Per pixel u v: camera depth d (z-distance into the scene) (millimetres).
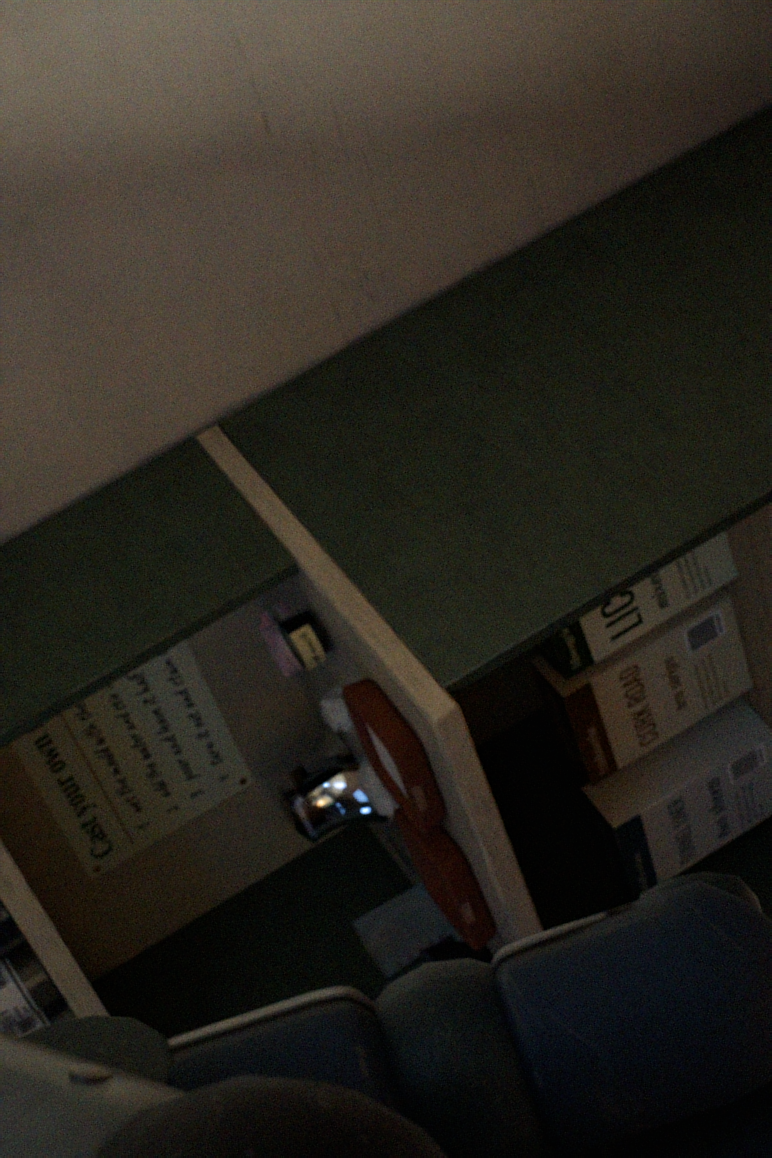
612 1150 155
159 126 2314
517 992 146
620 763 2603
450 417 2441
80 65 2237
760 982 145
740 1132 153
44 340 2389
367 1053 145
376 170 2465
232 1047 147
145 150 2321
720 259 2498
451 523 2337
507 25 2441
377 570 2320
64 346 2404
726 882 154
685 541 2242
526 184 2569
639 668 2532
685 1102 146
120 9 2224
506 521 2319
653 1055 144
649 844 2676
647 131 2608
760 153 2599
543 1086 145
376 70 2396
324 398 2512
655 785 2648
